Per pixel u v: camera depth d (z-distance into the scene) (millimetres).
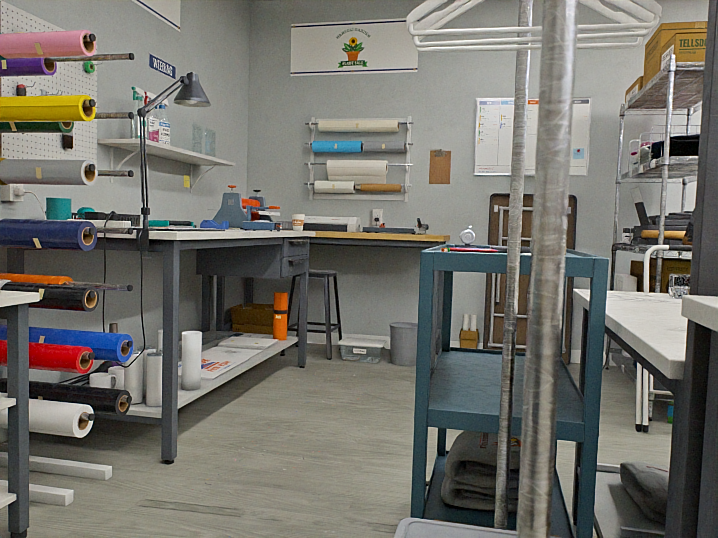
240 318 4479
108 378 2506
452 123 4535
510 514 1660
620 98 4273
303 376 3785
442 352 2033
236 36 4602
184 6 3831
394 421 2961
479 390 1565
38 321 2712
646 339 1061
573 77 443
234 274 3580
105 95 3102
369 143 4558
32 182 1941
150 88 3499
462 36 4484
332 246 4791
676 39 3012
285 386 3538
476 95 4486
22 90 2490
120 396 2156
